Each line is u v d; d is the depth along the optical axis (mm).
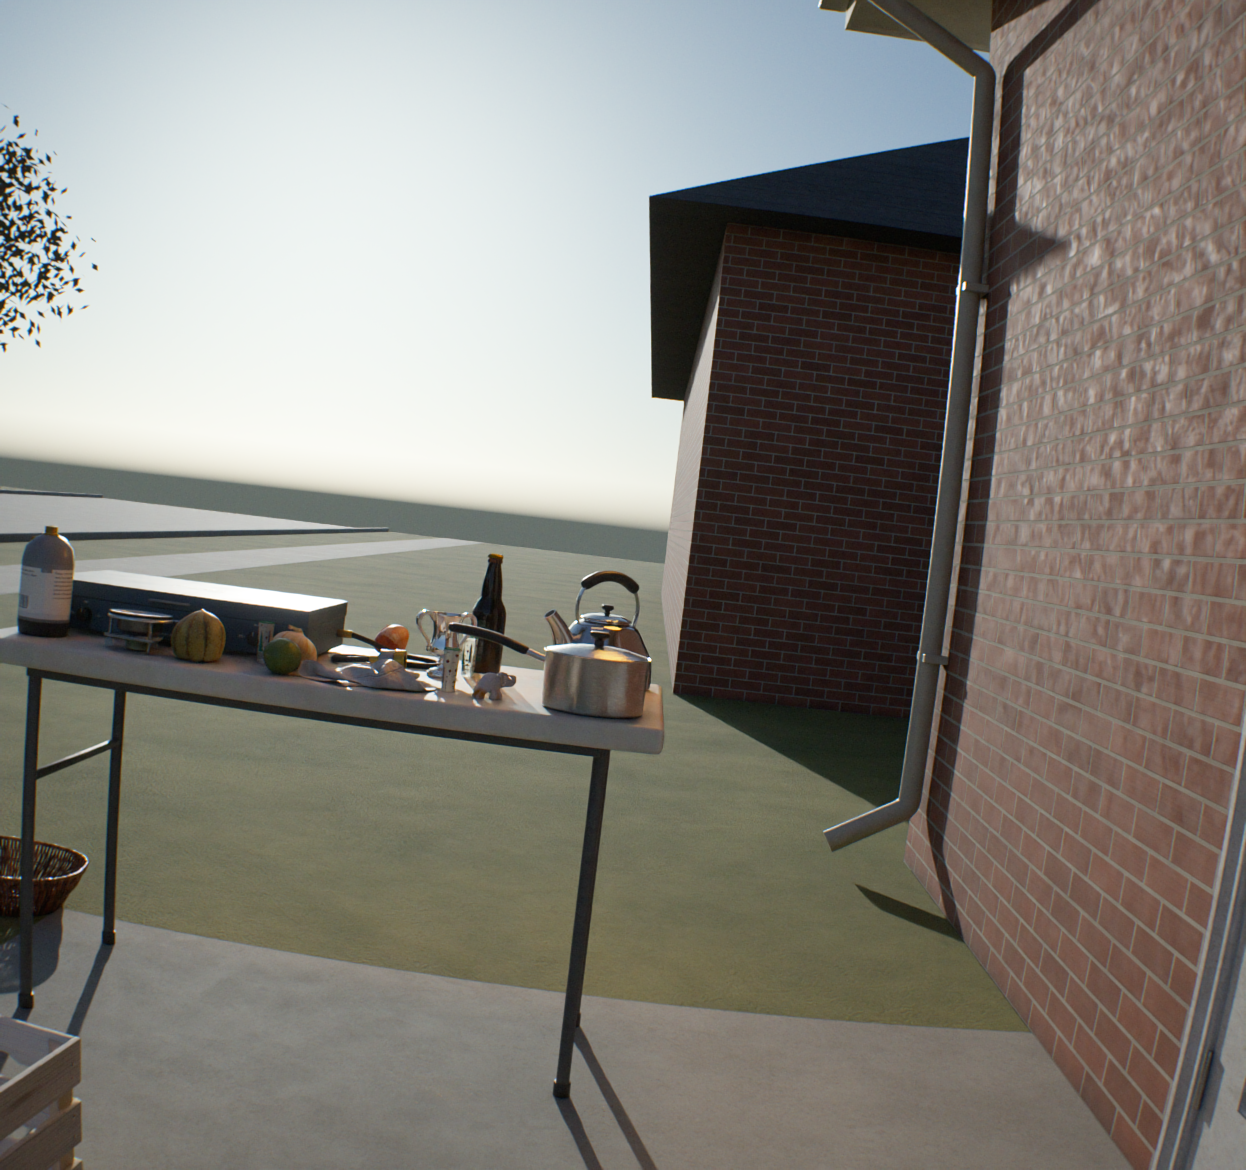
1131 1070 2200
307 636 2355
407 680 2195
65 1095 1570
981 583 3875
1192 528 2312
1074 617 2958
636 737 2129
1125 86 2866
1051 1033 2669
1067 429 3167
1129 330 2760
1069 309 3232
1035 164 3664
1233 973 1876
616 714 2175
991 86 4157
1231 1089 1796
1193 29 2429
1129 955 2320
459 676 2479
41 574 2226
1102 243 2993
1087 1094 2389
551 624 2545
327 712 2144
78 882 2860
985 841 3454
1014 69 3985
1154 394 2576
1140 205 2732
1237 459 2135
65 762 2387
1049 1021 2697
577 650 2194
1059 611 3079
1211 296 2302
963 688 3938
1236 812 1939
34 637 2218
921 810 4278
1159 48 2634
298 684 2142
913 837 4339
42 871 2969
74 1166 1577
